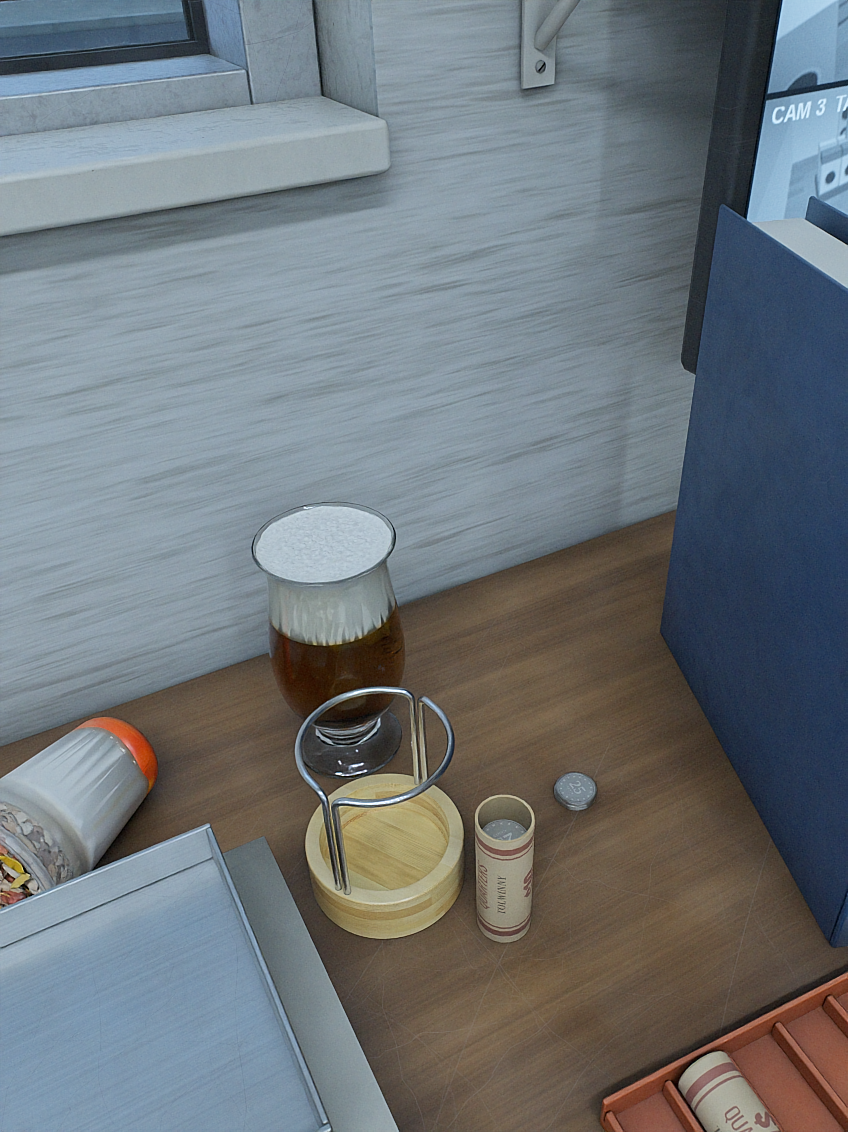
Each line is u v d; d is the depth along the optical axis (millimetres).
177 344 531
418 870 507
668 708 609
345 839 526
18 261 472
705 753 577
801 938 476
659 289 673
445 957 475
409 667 651
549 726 601
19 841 450
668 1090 407
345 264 553
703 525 567
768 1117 385
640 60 574
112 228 484
